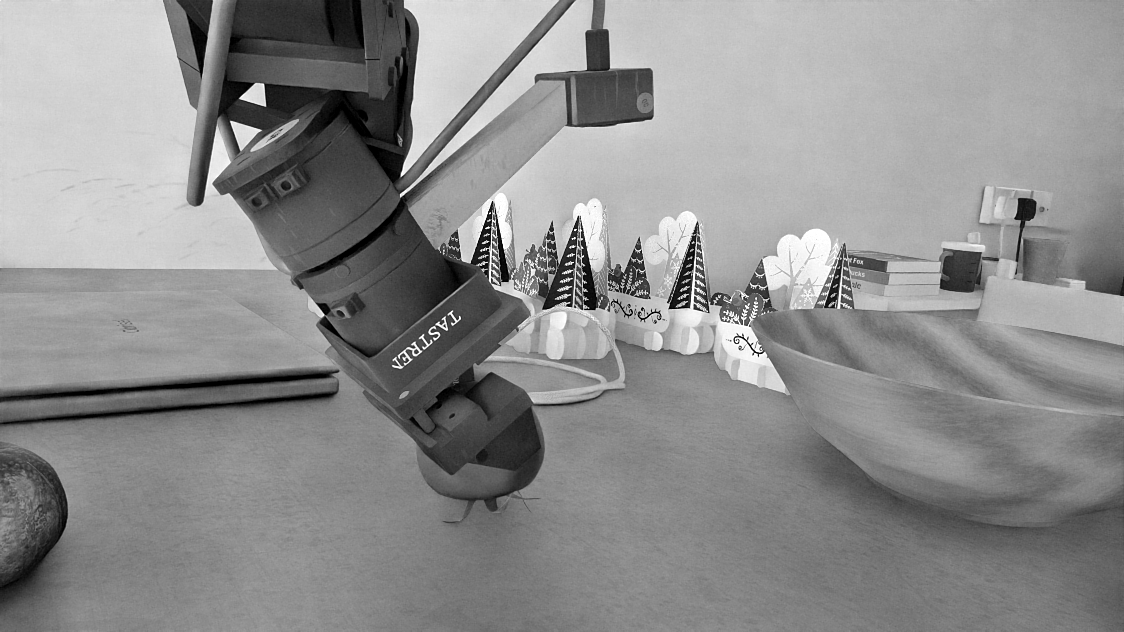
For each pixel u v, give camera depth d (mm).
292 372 594
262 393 585
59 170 1048
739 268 1669
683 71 1507
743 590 382
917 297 1498
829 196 1761
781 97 1639
